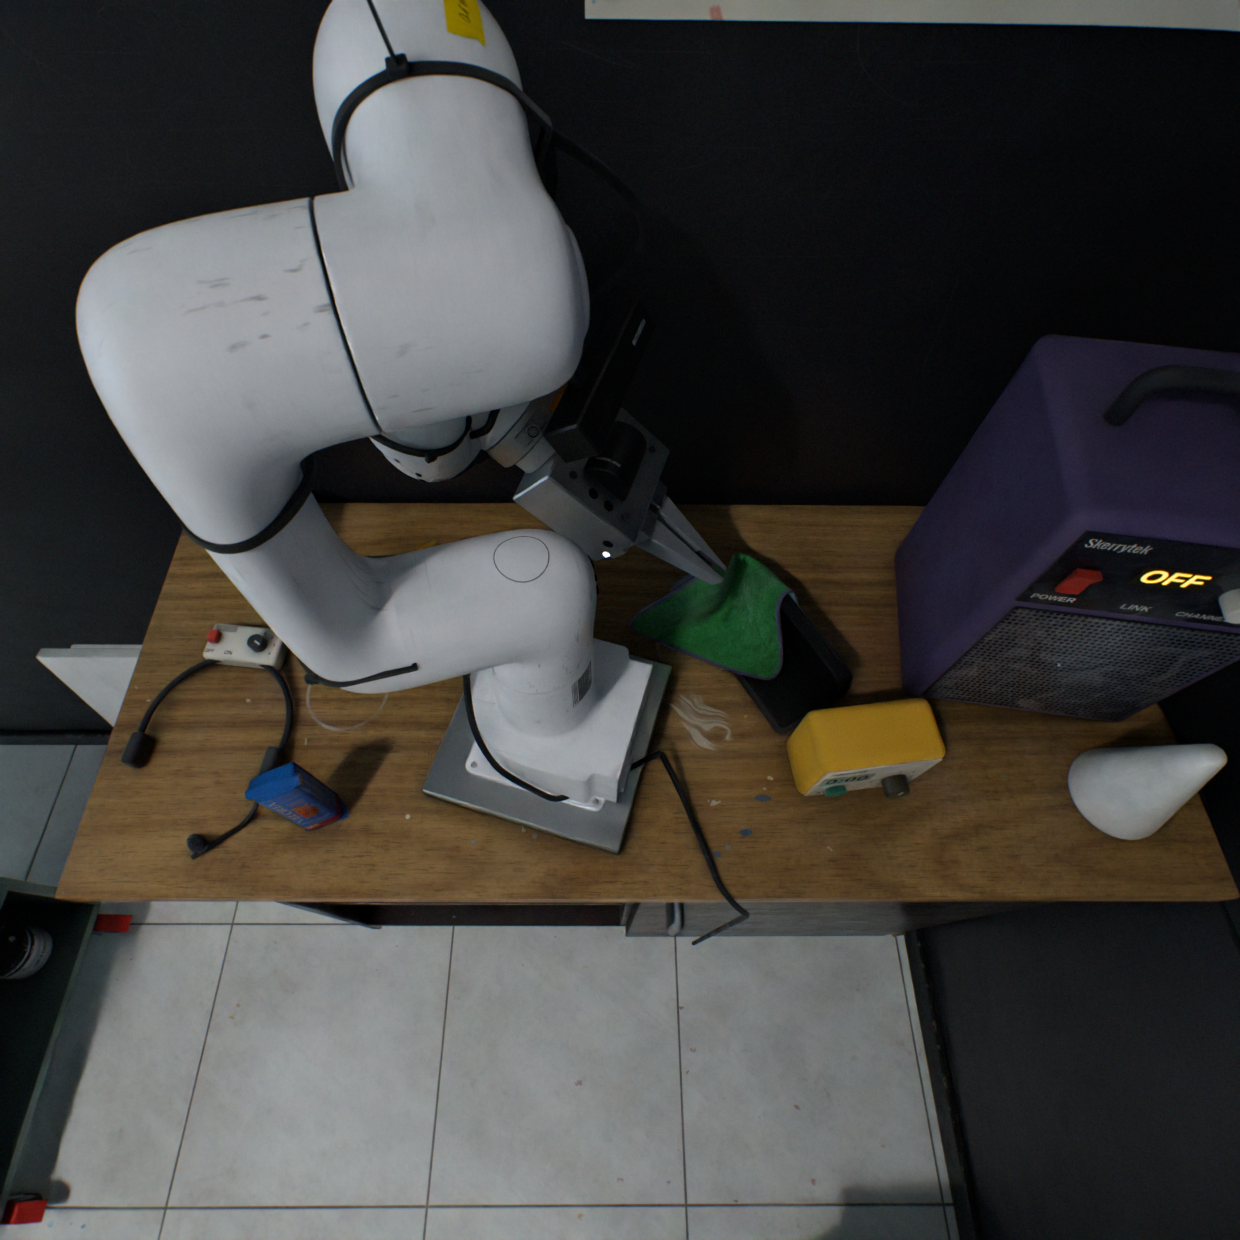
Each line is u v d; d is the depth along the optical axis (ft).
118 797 2.057
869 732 1.885
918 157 1.544
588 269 1.785
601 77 1.408
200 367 0.704
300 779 1.767
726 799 2.074
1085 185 1.598
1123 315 1.906
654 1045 4.244
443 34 0.759
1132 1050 2.638
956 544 1.922
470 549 1.319
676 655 2.296
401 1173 3.938
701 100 1.444
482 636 1.293
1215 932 2.283
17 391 2.144
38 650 3.772
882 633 2.342
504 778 2.028
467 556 1.305
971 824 2.046
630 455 1.682
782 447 2.373
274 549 0.946
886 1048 4.248
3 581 3.137
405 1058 4.199
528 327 0.766
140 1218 3.834
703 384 2.126
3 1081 3.789
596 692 1.895
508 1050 4.224
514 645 1.328
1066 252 1.743
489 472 2.487
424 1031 4.266
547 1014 4.317
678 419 2.257
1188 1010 2.387
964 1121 3.852
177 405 0.722
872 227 1.686
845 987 4.403
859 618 2.368
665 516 1.868
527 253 0.738
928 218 1.666
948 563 1.959
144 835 2.007
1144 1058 2.579
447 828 2.026
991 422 1.801
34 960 3.972
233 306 0.691
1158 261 1.765
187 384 0.711
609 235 1.704
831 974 4.437
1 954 3.863
